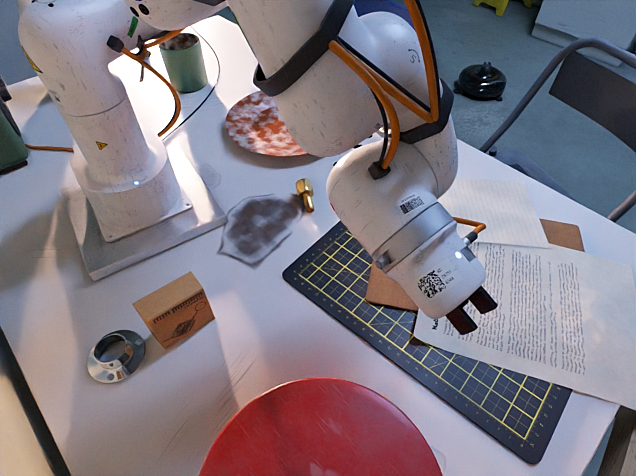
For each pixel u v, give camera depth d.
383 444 0.327
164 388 0.441
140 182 0.521
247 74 0.892
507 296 0.514
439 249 0.327
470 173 0.680
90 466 0.390
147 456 0.397
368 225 0.334
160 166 0.542
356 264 0.550
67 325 0.490
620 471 0.413
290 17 0.247
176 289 0.443
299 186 0.621
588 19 2.422
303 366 0.459
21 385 0.471
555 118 2.085
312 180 0.665
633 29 2.286
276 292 0.524
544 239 0.579
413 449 0.325
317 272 0.541
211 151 0.713
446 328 0.485
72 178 0.664
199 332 0.486
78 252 0.563
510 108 2.141
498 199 0.638
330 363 0.462
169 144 0.725
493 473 0.390
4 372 0.448
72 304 0.509
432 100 0.289
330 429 0.334
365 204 0.329
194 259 0.557
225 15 2.204
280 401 0.349
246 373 0.454
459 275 0.323
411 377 0.452
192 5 0.287
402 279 0.333
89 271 0.520
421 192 0.334
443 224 0.324
